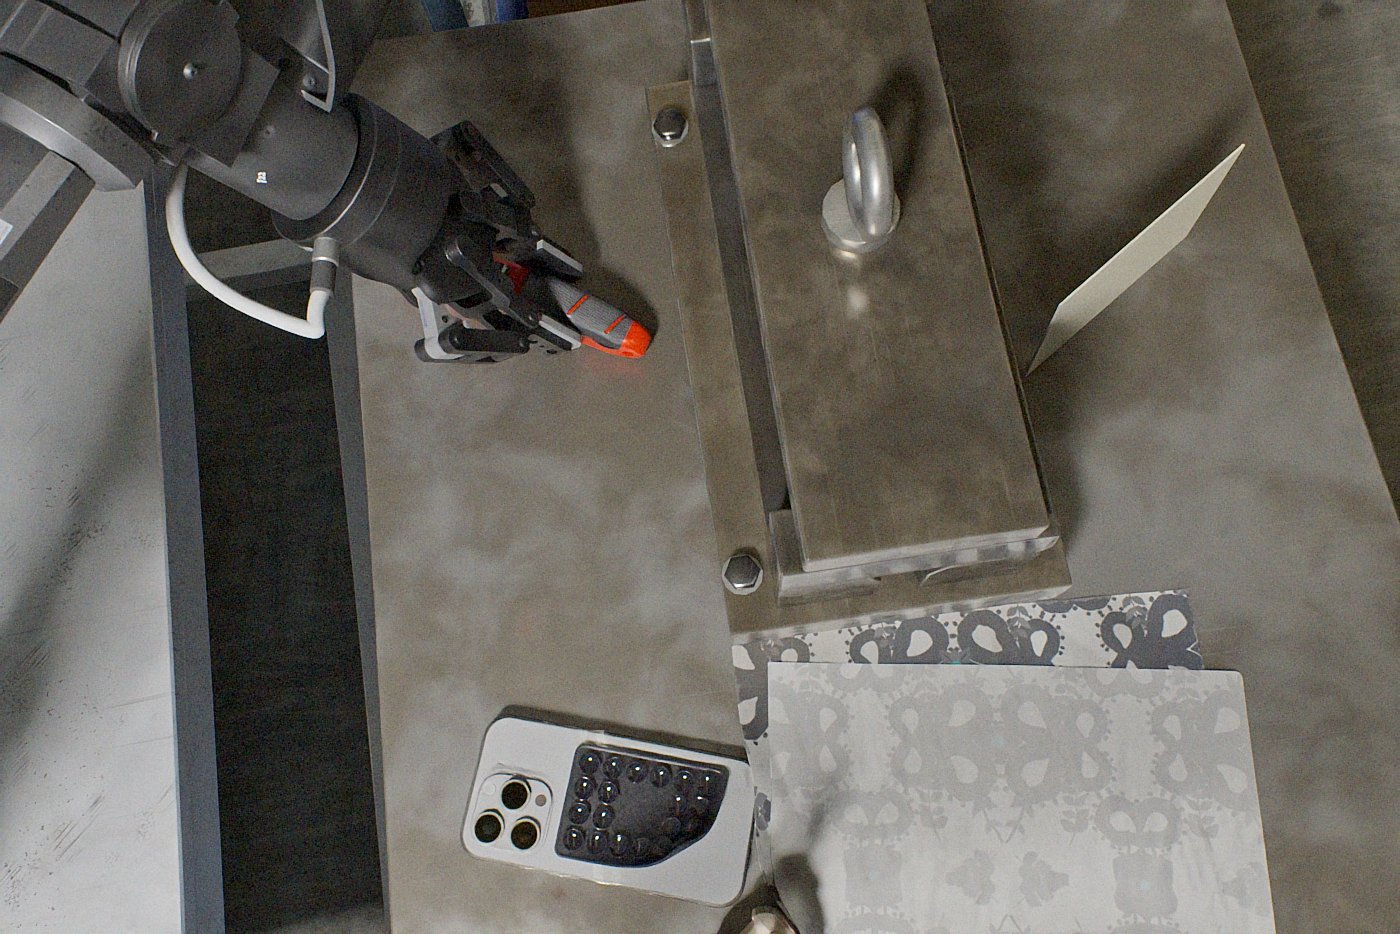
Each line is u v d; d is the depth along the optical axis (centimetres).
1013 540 47.4
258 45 45.5
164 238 77.6
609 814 58.4
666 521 64.1
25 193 39.5
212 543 130.2
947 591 55.7
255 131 47.5
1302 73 139.8
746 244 51.3
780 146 51.3
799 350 48.5
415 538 64.6
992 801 58.7
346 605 127.3
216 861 67.5
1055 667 60.5
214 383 135.8
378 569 64.2
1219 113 69.5
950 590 55.7
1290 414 64.0
